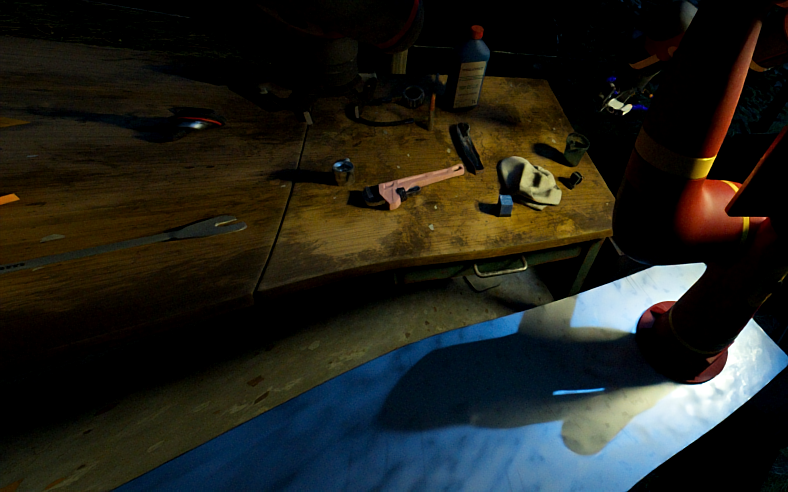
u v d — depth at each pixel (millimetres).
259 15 326
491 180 823
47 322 367
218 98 568
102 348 377
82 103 507
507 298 1128
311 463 354
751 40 467
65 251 401
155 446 602
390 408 394
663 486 1027
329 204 514
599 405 565
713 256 606
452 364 466
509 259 807
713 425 637
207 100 560
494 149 901
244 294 408
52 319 368
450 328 896
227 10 333
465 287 1048
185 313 390
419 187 648
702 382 718
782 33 642
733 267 653
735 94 496
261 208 473
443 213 668
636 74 894
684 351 700
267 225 461
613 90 898
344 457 361
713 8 458
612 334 718
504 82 1126
